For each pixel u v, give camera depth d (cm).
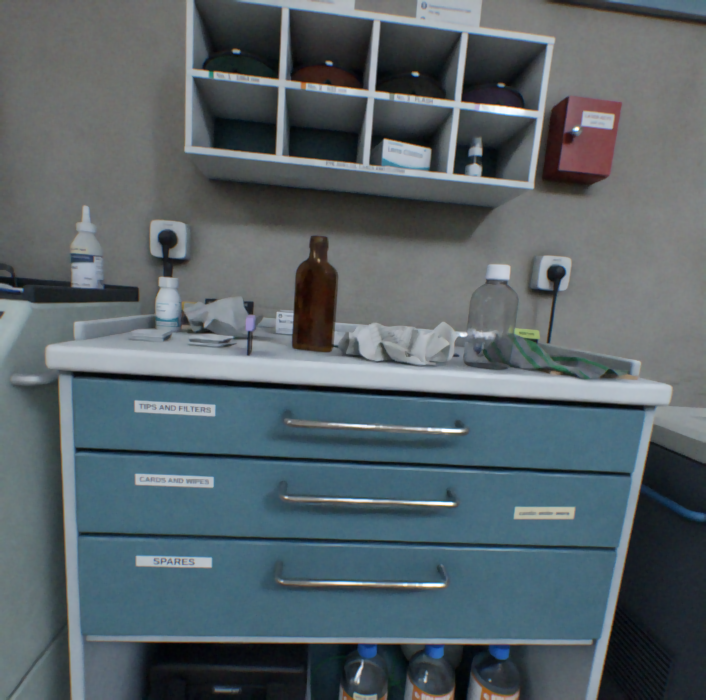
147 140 93.9
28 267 96.6
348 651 99.8
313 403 51.4
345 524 54.5
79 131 92.6
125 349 48.4
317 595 56.0
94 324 55.6
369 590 56.4
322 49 87.0
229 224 98.3
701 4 95.6
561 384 52.5
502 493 55.4
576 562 58.1
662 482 80.8
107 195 95.3
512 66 87.8
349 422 48.3
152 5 89.5
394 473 53.8
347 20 77.5
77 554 53.4
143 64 91.3
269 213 98.5
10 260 96.1
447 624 58.3
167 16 90.1
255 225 98.7
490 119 83.9
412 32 79.4
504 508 55.8
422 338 52.6
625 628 87.6
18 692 59.8
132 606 54.3
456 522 55.7
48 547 64.7
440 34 79.4
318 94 79.2
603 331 109.7
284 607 55.9
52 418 63.7
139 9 89.5
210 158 80.6
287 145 90.3
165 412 50.2
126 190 95.4
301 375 49.9
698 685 71.3
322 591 55.9
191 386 50.0
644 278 108.0
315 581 51.3
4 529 54.8
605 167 95.8
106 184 94.8
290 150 95.7
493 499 55.5
